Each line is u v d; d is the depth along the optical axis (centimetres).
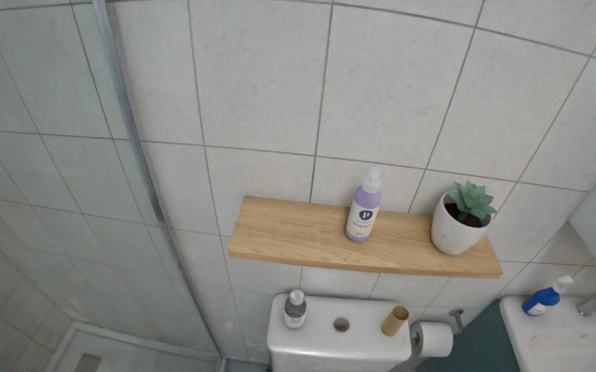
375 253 50.0
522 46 35.2
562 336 70.6
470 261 49.3
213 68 42.4
